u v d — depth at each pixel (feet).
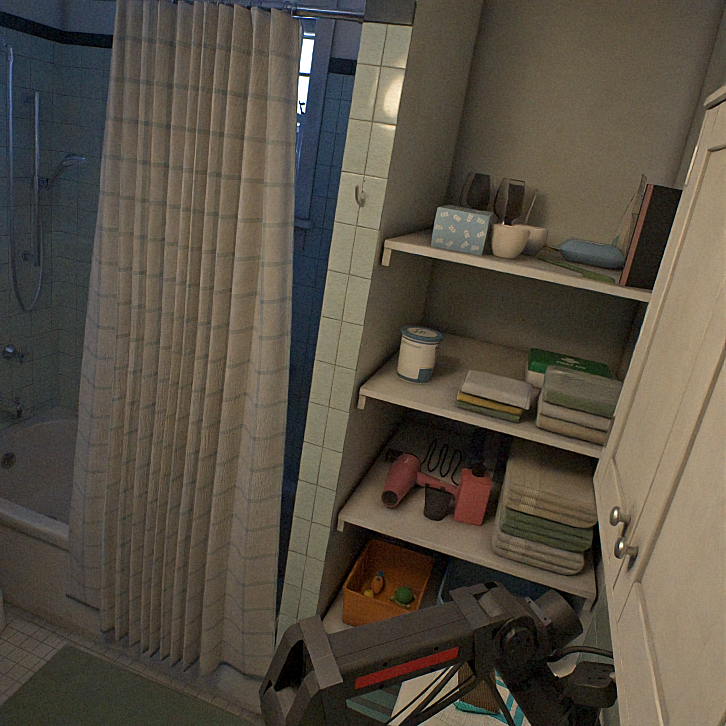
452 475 6.022
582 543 4.604
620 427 2.630
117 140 4.660
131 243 4.882
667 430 1.864
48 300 8.276
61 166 7.022
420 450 6.494
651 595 1.657
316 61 6.449
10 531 6.490
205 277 4.676
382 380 4.945
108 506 5.540
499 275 6.505
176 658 5.797
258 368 4.775
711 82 5.077
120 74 4.476
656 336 2.443
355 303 4.431
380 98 3.991
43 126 7.454
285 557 7.800
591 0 5.555
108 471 5.420
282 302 4.708
